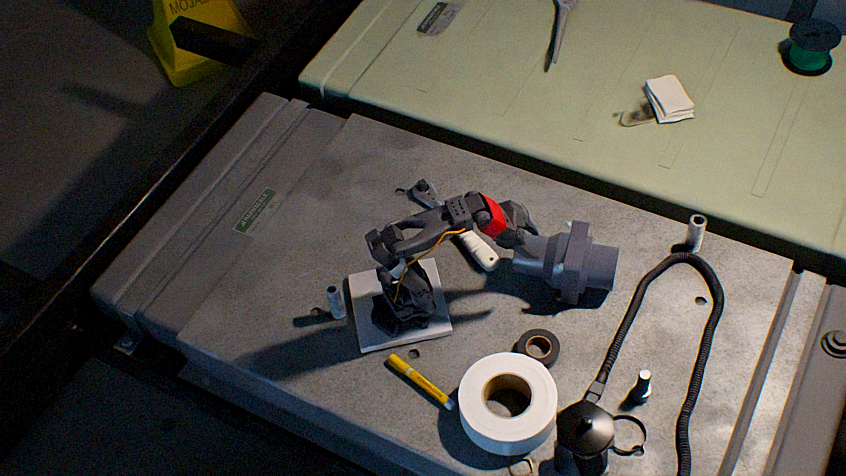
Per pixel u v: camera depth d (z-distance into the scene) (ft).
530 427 4.491
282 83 6.812
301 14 6.843
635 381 4.796
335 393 4.898
